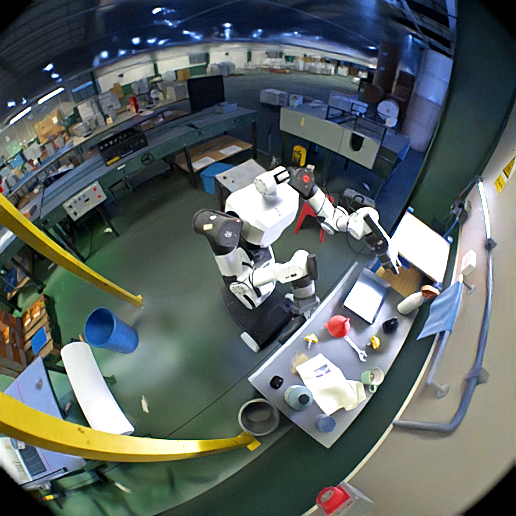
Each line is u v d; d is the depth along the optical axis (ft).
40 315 5.031
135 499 2.092
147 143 6.989
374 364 2.586
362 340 2.845
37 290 6.147
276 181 2.066
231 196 2.381
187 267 7.145
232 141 11.431
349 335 2.913
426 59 8.292
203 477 3.065
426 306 3.011
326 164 9.023
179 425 4.020
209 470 3.231
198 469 3.219
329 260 7.305
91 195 5.938
